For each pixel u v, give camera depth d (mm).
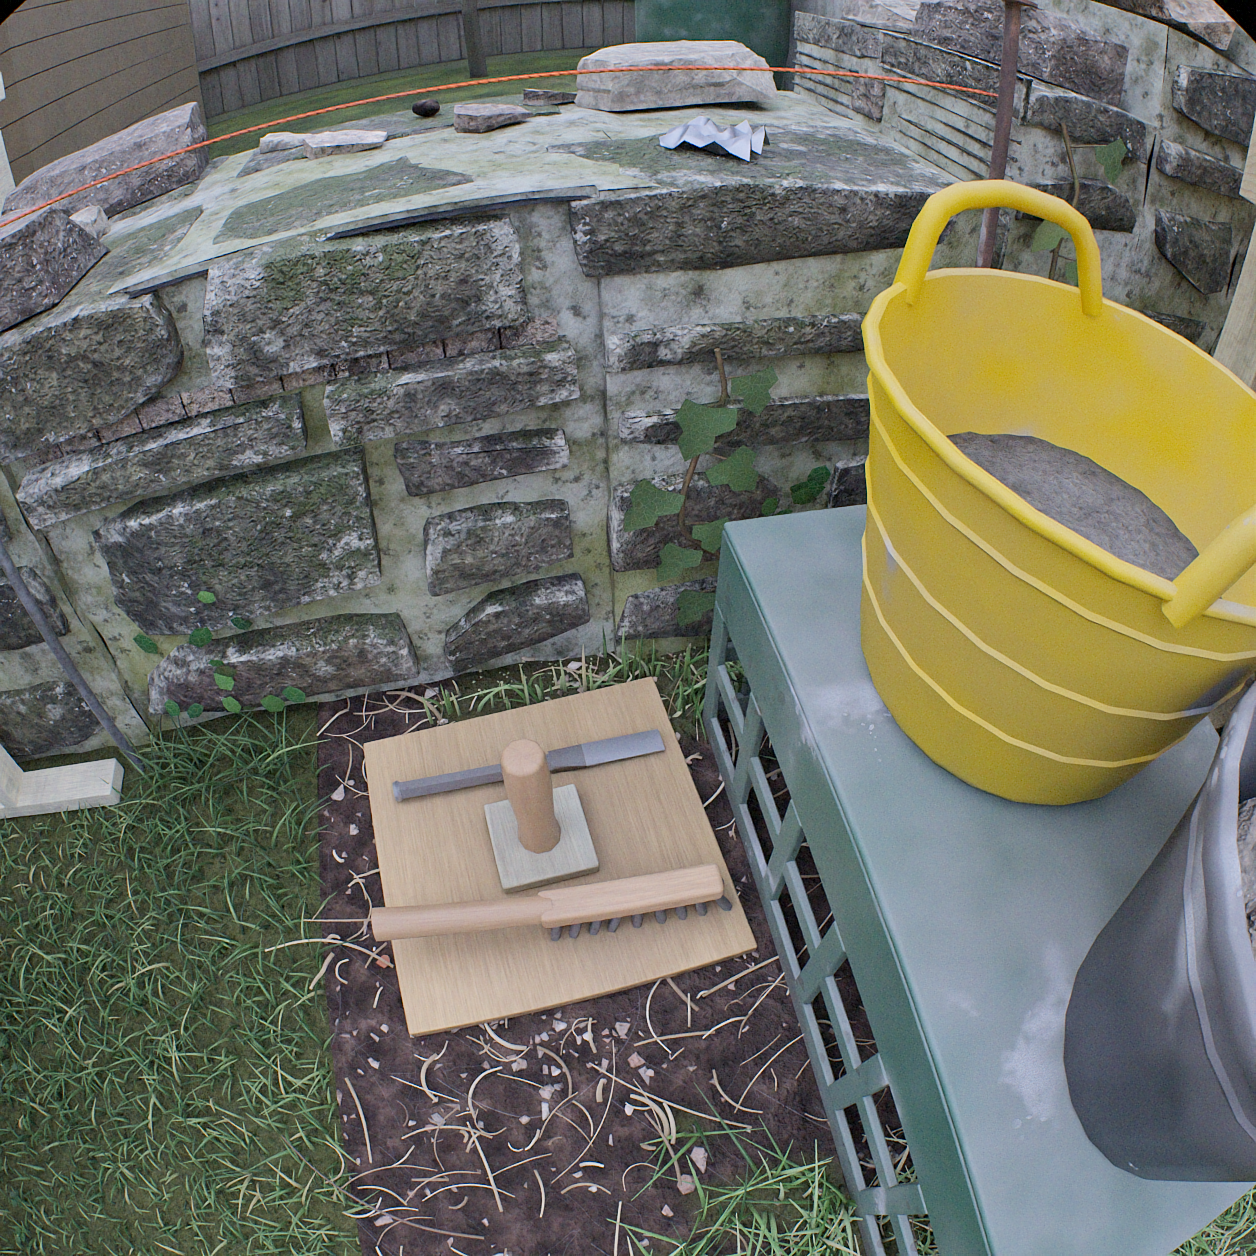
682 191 455
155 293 428
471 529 635
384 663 701
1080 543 243
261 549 585
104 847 634
